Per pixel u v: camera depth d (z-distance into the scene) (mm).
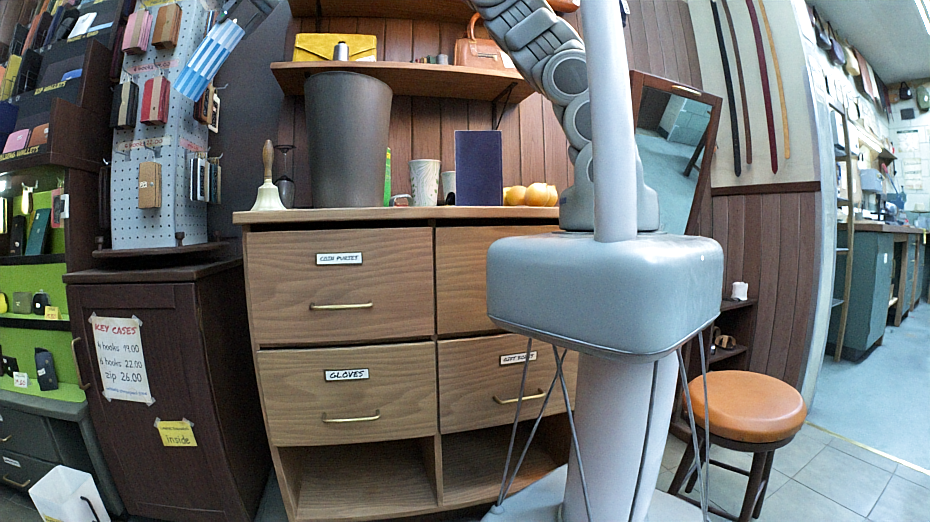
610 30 371
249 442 915
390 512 835
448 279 805
